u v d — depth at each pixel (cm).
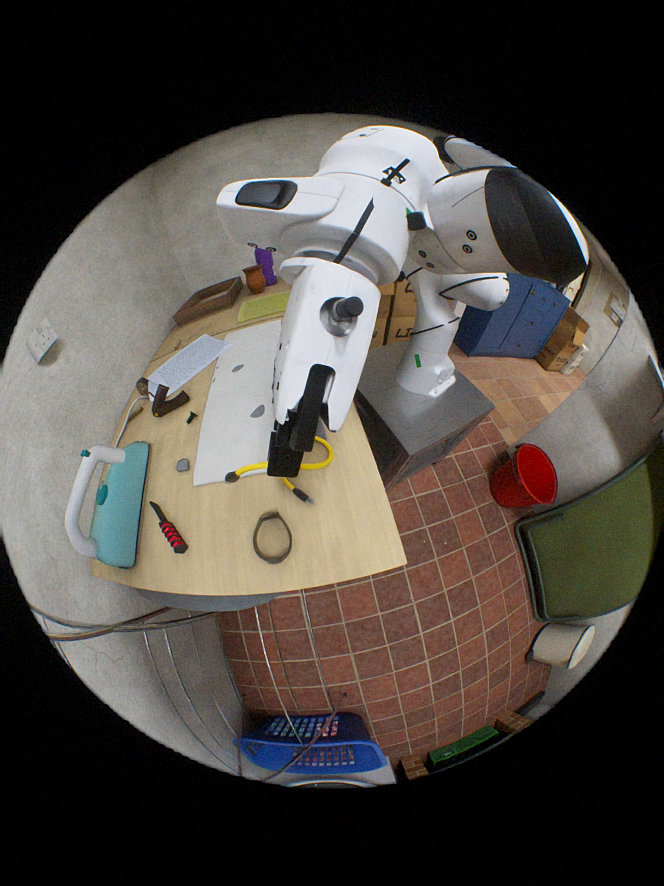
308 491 28.4
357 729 25.6
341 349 9.4
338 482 28.9
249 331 52.1
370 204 5.1
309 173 36.3
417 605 62.6
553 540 48.6
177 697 17.3
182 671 28.2
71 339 18.0
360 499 27.4
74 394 23.4
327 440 32.5
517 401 110.8
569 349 99.6
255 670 50.1
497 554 67.6
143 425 38.0
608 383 23.6
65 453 20.8
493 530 73.3
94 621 12.8
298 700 42.5
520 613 50.3
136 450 29.5
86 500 25.8
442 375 49.4
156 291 52.7
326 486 28.7
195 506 27.8
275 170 30.8
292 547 24.7
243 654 53.9
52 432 16.5
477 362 131.7
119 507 22.3
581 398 39.7
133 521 24.3
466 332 125.9
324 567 23.3
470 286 23.6
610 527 21.2
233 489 29.1
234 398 38.0
